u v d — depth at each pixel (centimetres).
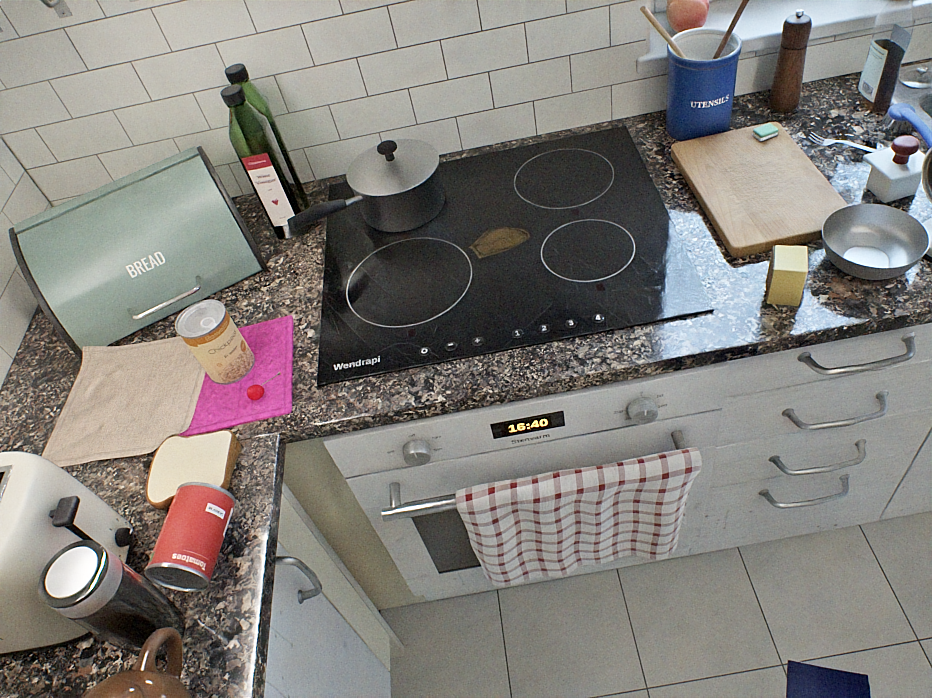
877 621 153.3
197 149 120.2
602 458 112.4
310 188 137.2
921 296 96.0
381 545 134.7
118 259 111.6
